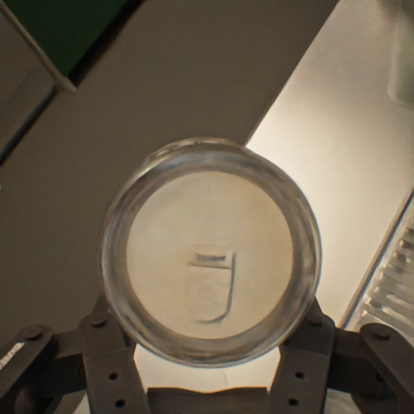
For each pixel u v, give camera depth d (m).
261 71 1.622
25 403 0.130
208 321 0.108
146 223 0.107
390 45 0.458
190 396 0.110
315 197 0.411
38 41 1.527
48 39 1.558
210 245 0.107
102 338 0.128
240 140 1.526
